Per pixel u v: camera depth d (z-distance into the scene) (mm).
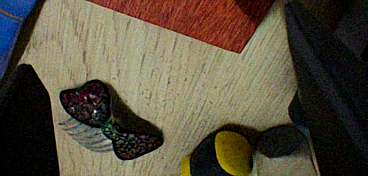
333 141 54
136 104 234
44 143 80
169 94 225
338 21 182
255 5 153
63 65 219
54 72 223
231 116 232
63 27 201
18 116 73
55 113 247
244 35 163
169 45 202
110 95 224
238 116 232
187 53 204
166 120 240
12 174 67
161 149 260
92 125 229
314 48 56
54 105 242
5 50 195
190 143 253
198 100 226
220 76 212
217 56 204
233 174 217
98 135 238
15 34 188
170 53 205
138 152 250
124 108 237
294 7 66
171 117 238
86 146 256
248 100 222
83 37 204
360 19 152
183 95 225
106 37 203
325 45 55
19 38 209
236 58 203
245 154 223
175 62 209
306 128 186
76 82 227
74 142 266
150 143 246
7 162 66
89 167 285
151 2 157
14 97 73
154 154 265
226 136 227
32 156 75
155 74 216
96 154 272
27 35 207
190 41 199
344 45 53
